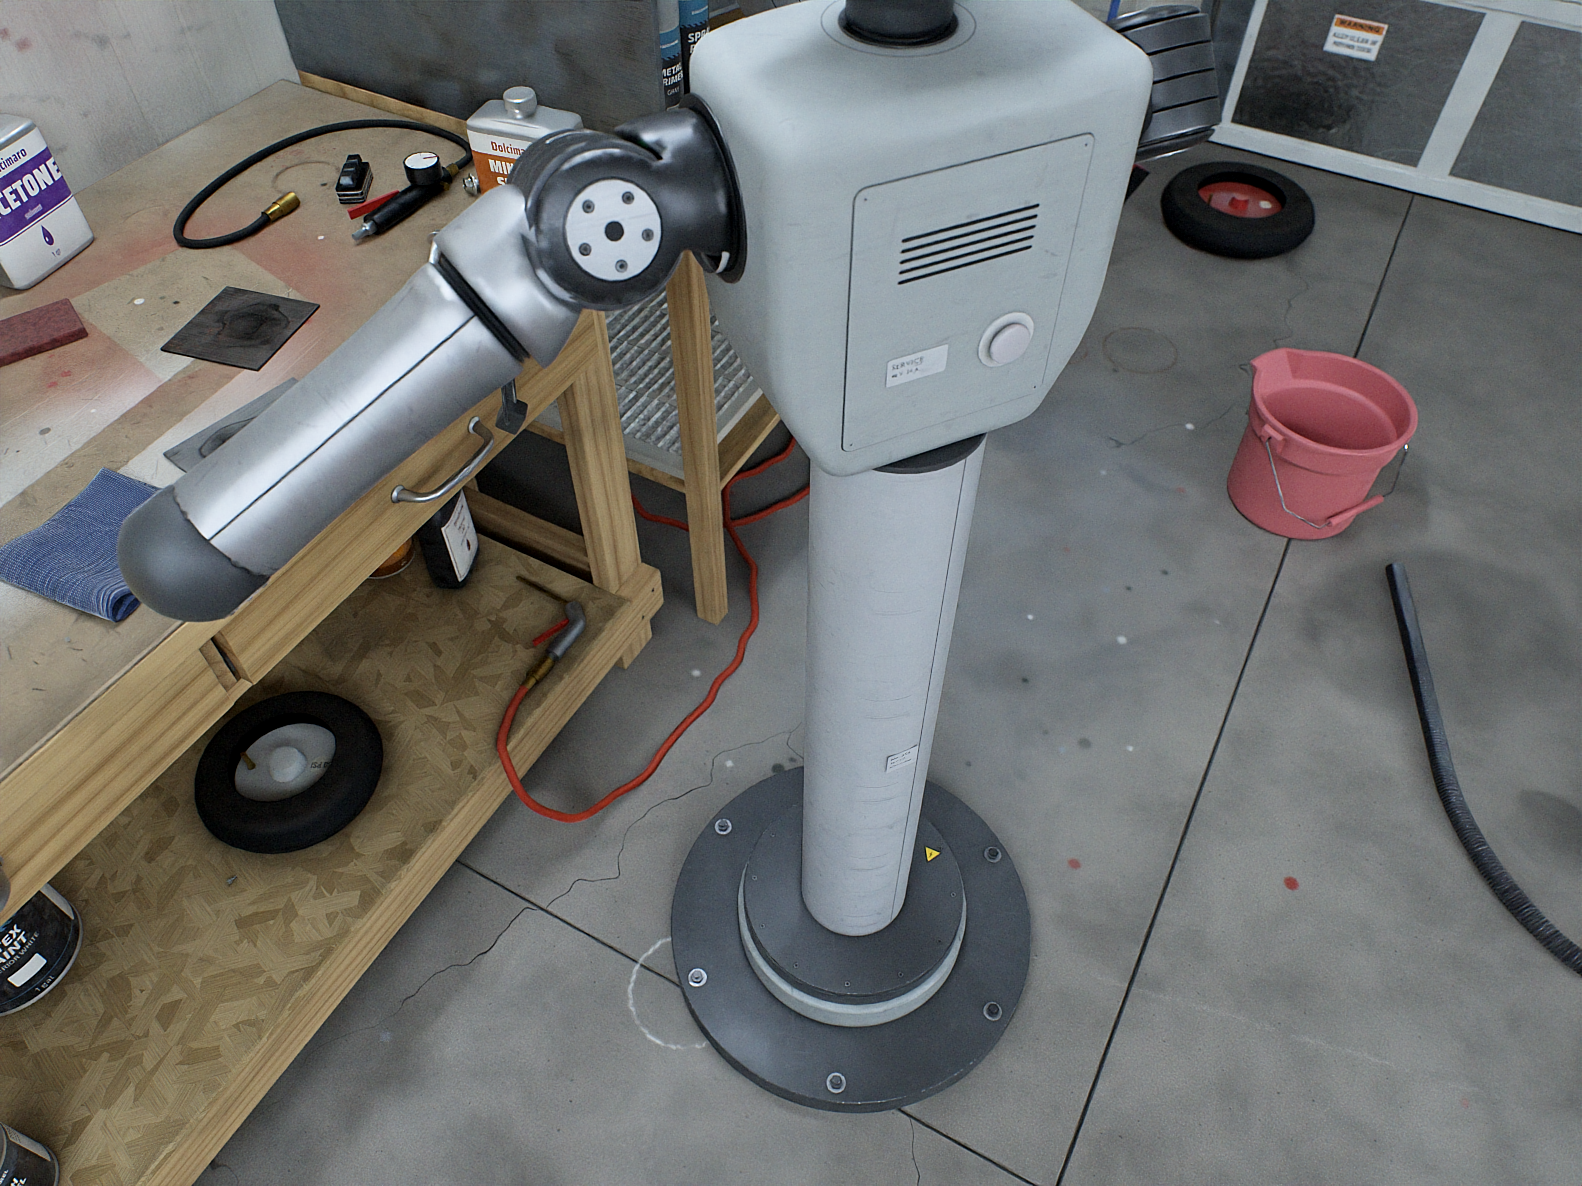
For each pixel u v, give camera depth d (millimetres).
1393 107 3008
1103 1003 1665
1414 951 1719
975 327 825
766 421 2015
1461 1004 1667
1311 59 3026
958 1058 1568
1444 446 2455
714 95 722
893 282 761
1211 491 2361
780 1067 1559
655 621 2128
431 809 1619
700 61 737
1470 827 1820
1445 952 1718
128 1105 1358
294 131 1519
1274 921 1749
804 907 1611
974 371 859
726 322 861
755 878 1639
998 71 711
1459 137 2981
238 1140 1538
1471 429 2492
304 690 1753
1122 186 792
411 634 1825
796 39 739
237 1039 1409
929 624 1073
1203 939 1730
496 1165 1519
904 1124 1556
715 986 1632
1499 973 1697
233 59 1547
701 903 1714
